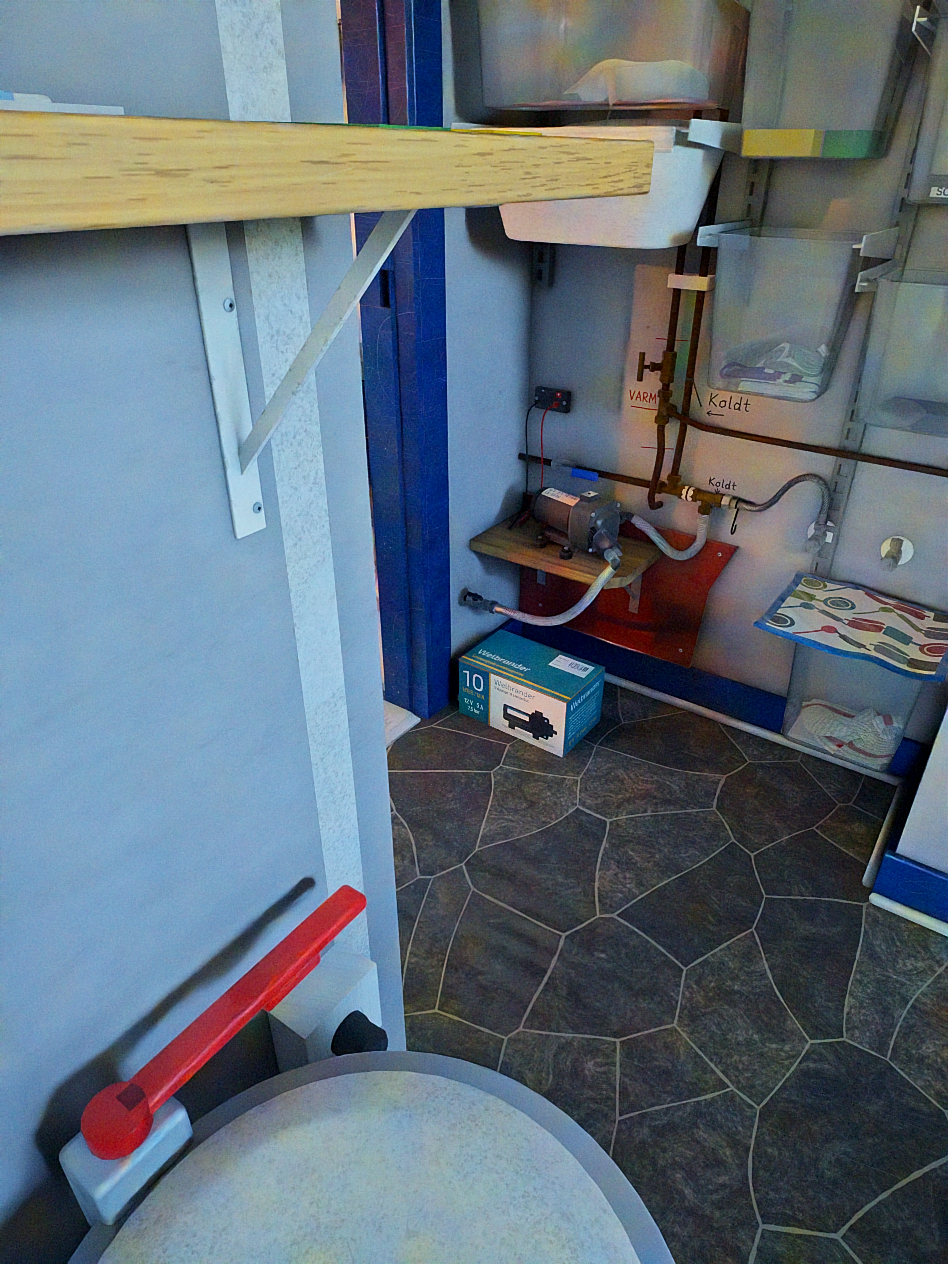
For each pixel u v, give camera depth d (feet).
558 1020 3.838
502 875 4.610
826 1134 3.399
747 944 4.218
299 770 1.922
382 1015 2.647
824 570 5.019
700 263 4.652
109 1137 1.465
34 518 1.223
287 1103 1.632
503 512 5.969
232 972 1.936
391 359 4.659
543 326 5.494
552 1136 1.591
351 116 4.160
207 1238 1.407
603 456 5.639
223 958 1.893
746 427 4.991
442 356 4.793
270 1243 1.399
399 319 4.560
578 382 5.516
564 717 5.356
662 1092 3.546
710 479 5.260
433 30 3.995
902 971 4.085
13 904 1.387
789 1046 3.735
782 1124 3.432
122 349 1.259
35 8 1.032
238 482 1.509
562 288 5.305
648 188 1.137
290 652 1.776
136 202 0.551
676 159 3.791
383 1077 1.684
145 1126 1.504
